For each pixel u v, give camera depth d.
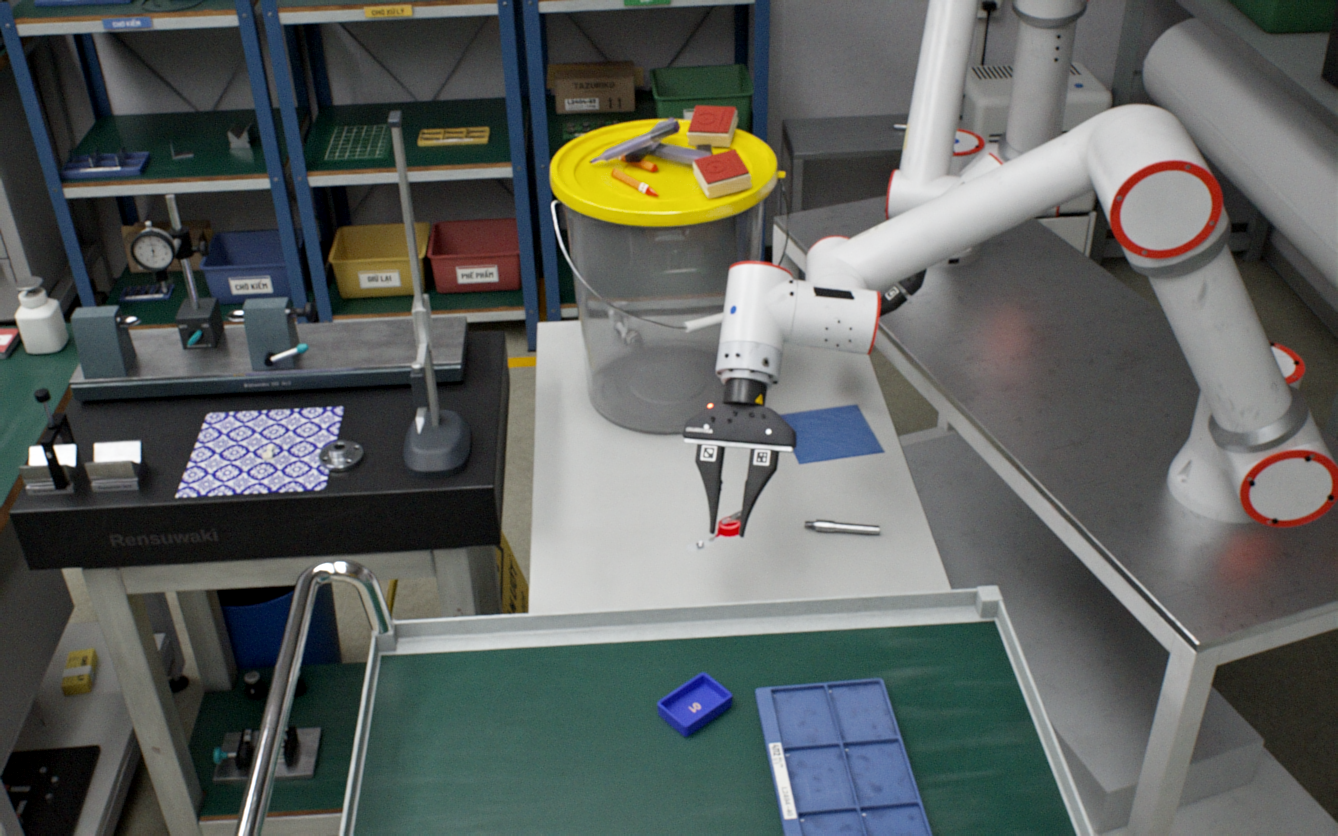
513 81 3.274
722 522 1.650
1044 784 1.393
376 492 1.786
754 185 1.888
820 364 2.200
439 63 3.713
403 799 1.401
